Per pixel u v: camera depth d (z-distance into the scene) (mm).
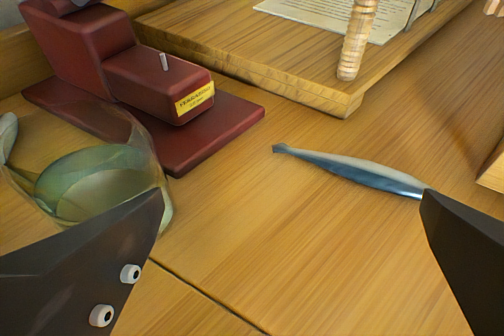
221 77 394
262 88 377
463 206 105
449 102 365
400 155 318
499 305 86
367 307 233
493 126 342
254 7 424
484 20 472
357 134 336
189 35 388
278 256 256
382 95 373
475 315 96
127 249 107
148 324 226
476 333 96
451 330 223
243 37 385
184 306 234
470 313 98
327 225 272
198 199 288
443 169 308
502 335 86
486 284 90
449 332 222
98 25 281
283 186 297
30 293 74
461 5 432
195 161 301
